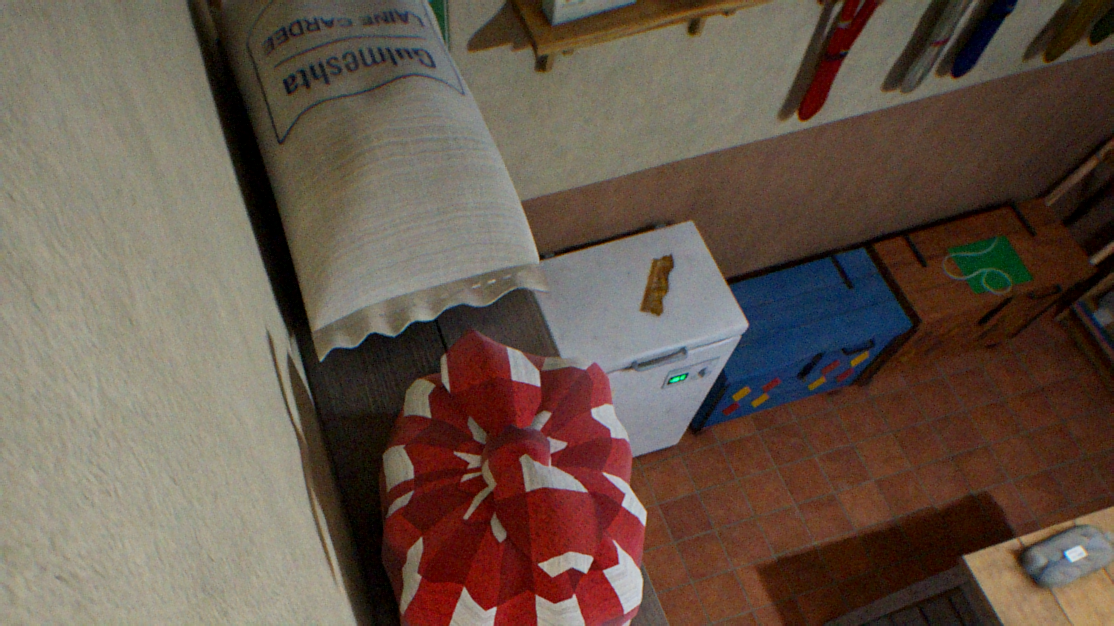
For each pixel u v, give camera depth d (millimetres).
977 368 2974
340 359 725
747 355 2451
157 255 225
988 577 1805
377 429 697
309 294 629
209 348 263
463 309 744
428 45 636
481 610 468
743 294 2537
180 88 412
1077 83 2278
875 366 2785
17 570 91
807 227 2557
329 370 720
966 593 1881
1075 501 2766
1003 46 2024
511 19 1502
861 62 1914
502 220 626
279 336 561
